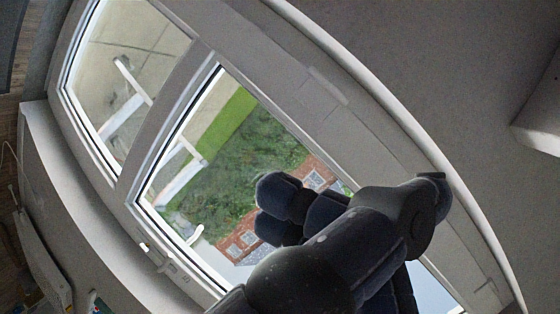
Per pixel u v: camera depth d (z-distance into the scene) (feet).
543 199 0.780
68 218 1.877
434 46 0.813
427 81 0.860
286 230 0.298
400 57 0.866
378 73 0.906
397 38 0.848
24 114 1.822
